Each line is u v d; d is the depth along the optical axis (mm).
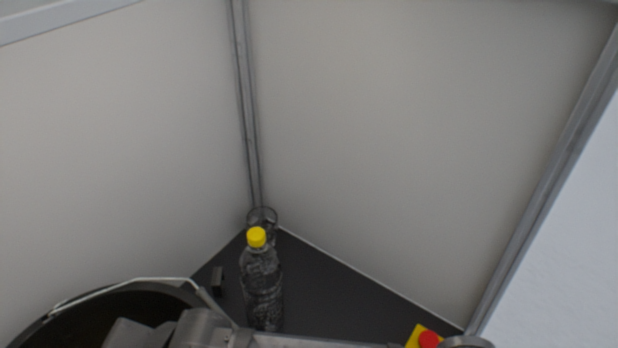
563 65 508
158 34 655
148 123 706
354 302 936
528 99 554
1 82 500
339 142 805
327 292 955
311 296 946
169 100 724
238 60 814
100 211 694
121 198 720
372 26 631
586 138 509
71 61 559
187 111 769
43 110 553
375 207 844
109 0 299
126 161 698
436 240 793
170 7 654
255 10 750
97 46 581
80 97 589
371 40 644
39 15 265
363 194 844
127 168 706
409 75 638
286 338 412
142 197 760
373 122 729
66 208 639
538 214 604
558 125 549
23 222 590
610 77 466
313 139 844
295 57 754
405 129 697
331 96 754
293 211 1028
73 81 572
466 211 714
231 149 924
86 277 724
